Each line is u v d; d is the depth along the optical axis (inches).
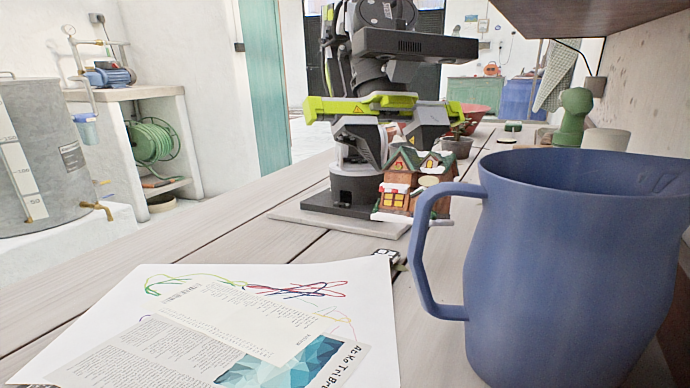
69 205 70.38
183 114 108.60
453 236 23.47
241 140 108.13
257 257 21.26
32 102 62.65
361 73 18.53
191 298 17.51
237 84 102.04
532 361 10.91
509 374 11.65
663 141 21.18
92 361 13.87
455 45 16.45
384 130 24.63
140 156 105.21
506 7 18.80
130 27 104.73
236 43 98.26
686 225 9.23
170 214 108.38
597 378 10.80
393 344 14.58
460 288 18.15
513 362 11.32
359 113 18.17
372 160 18.06
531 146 43.18
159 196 117.35
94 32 98.64
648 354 13.99
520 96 144.70
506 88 148.02
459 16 273.42
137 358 13.99
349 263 19.75
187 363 13.74
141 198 100.81
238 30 99.20
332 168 26.04
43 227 67.50
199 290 18.14
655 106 23.63
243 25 101.14
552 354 10.49
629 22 27.95
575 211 8.79
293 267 20.09
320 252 21.73
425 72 297.62
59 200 68.63
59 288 18.57
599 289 9.44
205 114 108.45
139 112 111.13
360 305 16.90
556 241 9.43
